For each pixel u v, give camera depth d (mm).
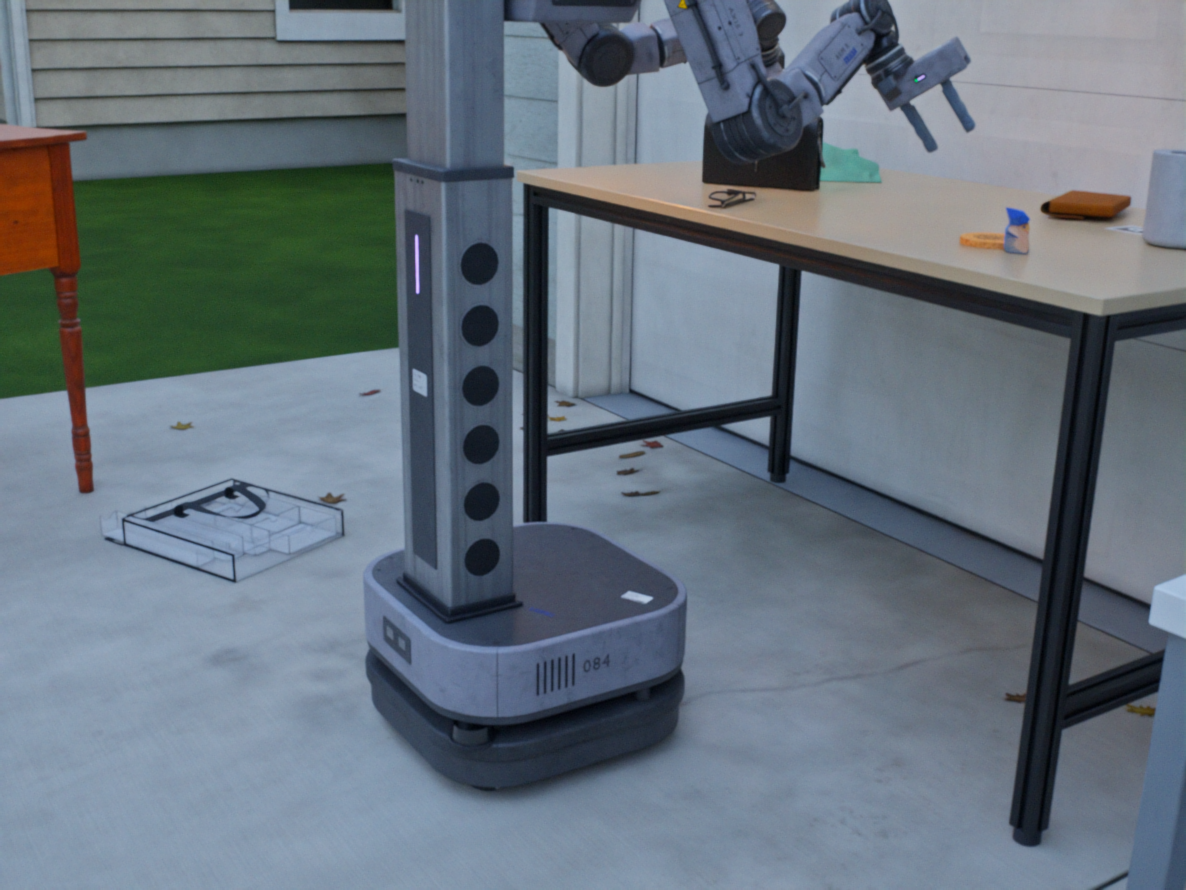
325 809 2027
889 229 2195
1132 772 2158
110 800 2037
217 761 2149
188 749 2181
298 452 3621
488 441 2005
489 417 1995
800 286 3312
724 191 2431
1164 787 982
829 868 1908
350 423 3875
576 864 1909
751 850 1947
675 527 3148
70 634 2566
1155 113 2566
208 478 3414
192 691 2365
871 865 1916
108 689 2365
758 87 1773
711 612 2711
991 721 2310
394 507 3242
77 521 3119
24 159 2986
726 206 2391
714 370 3837
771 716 2318
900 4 3053
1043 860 1930
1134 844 1012
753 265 3630
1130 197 2454
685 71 3749
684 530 3131
